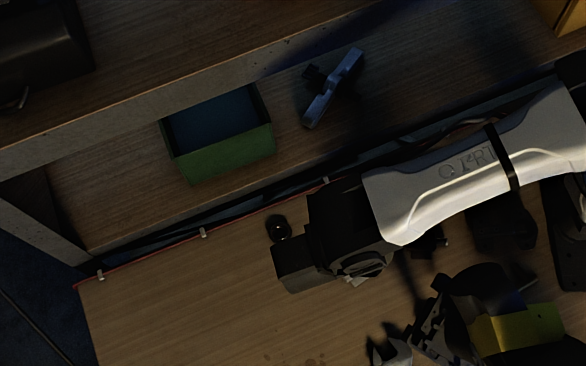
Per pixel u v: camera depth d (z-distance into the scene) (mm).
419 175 494
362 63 947
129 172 904
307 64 954
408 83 928
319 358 804
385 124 905
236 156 859
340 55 956
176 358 816
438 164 488
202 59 590
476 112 1322
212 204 891
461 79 925
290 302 834
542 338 539
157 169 902
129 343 828
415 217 493
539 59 929
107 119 594
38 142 582
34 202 797
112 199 889
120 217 877
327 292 836
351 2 604
